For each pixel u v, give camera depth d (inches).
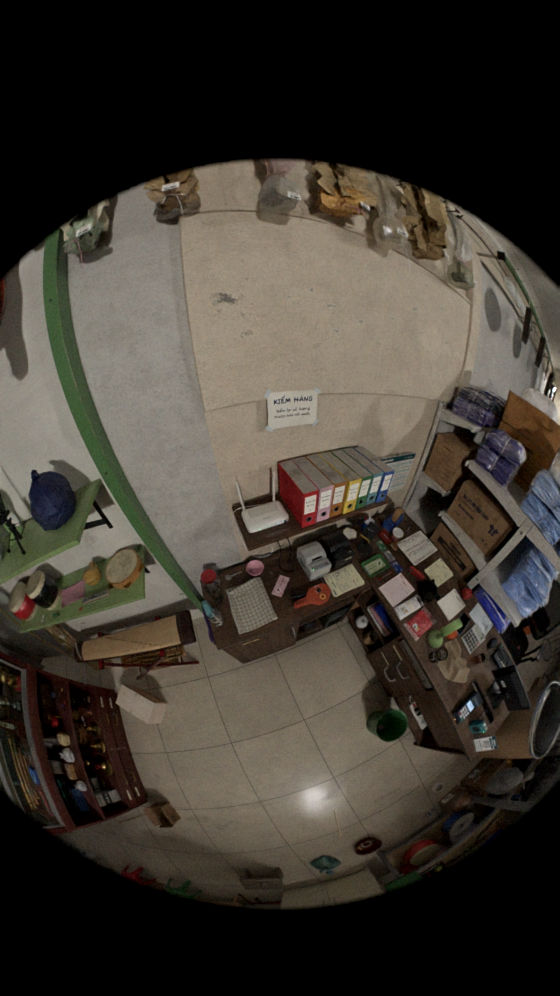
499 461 30.26
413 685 36.43
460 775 20.90
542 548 21.59
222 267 10.95
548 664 31.66
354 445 40.49
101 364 15.03
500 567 39.66
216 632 41.53
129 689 46.75
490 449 31.54
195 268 10.05
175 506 35.34
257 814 25.86
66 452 19.89
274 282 14.16
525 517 25.31
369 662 57.03
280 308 17.33
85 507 20.76
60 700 26.47
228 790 32.23
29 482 18.37
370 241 8.13
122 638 44.22
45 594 25.02
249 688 56.57
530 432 23.31
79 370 13.25
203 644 66.21
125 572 31.65
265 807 28.03
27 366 8.13
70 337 9.36
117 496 25.70
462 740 18.88
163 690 54.34
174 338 17.16
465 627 36.26
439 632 35.97
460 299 14.66
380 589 45.73
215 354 19.88
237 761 39.95
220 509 39.89
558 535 17.09
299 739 44.93
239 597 46.47
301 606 44.49
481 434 53.04
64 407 15.78
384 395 33.44
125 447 24.51
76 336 10.28
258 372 23.56
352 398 32.28
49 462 19.01
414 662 36.98
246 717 50.20
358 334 22.17
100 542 32.88
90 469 23.71
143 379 19.33
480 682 26.46
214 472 33.90
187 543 42.59
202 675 59.01
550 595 29.34
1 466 13.21
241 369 22.52
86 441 18.44
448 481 45.85
